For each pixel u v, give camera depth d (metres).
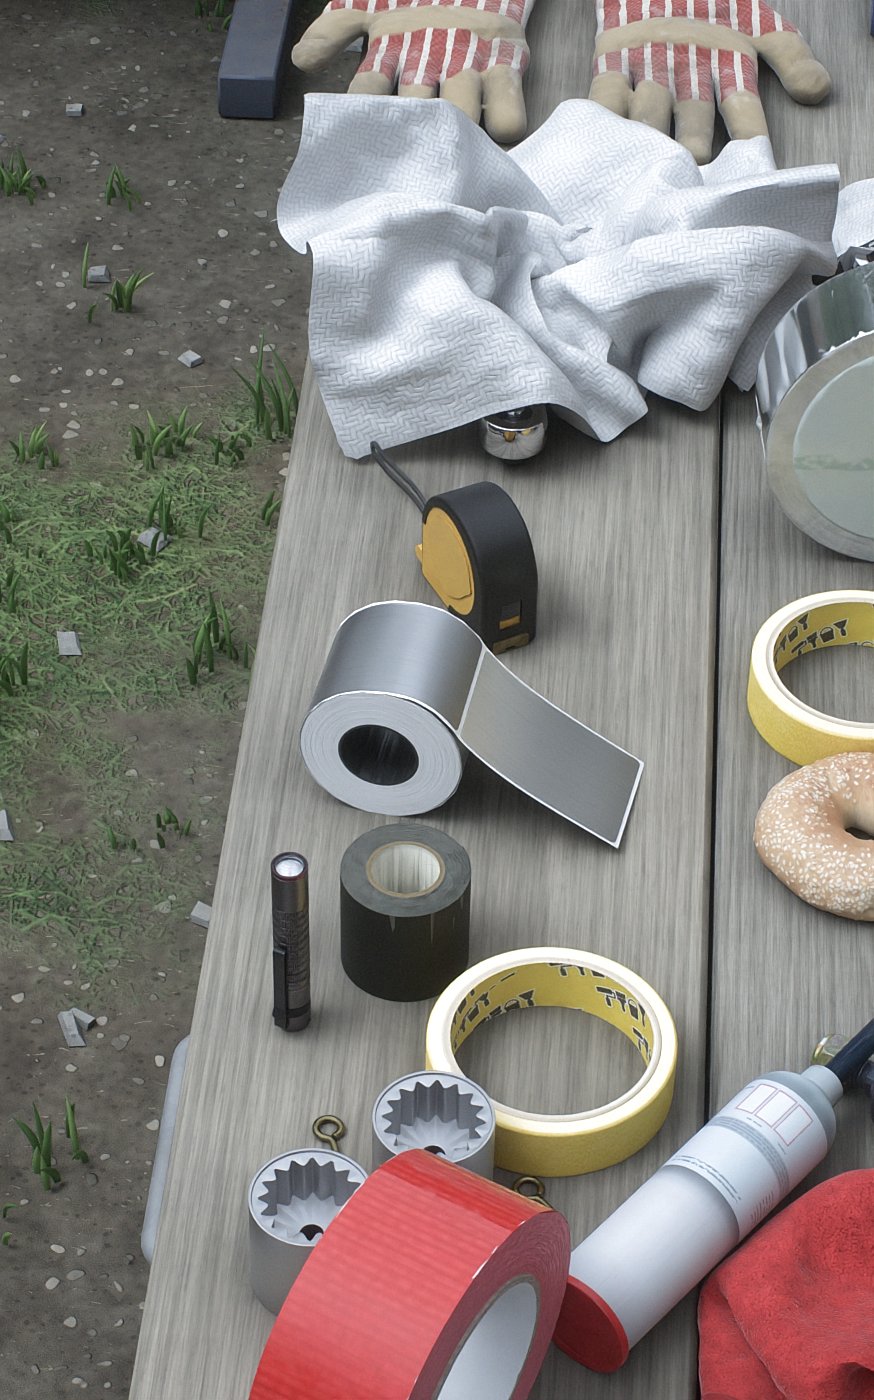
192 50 3.395
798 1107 1.193
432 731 1.320
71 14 3.446
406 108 1.551
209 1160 1.223
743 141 1.661
